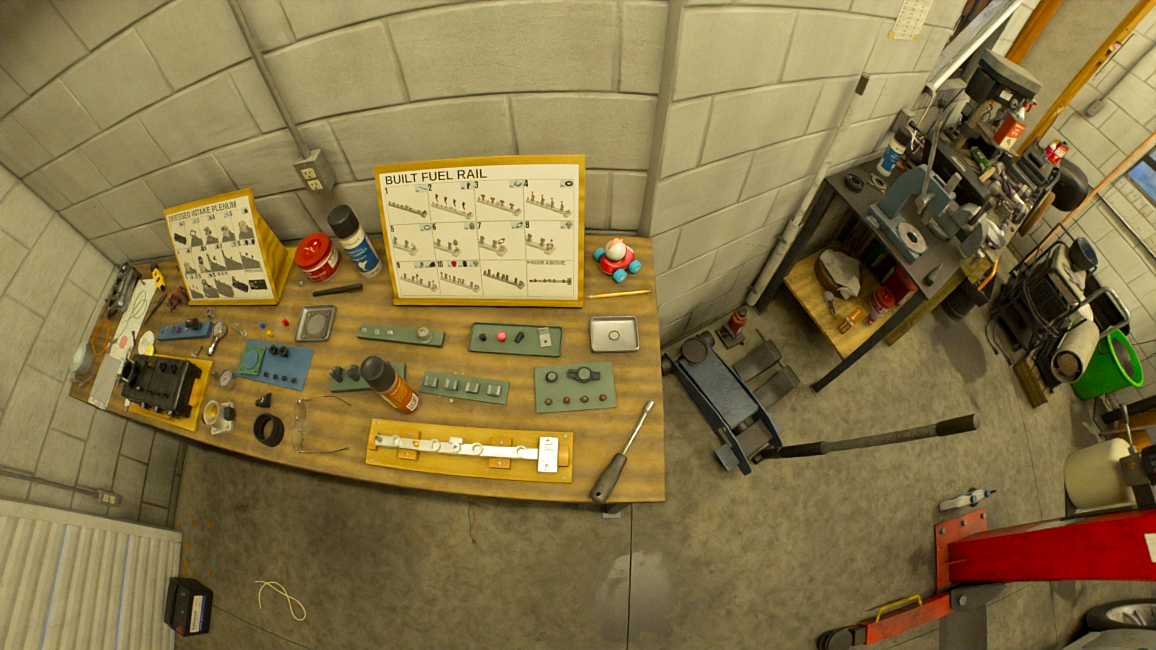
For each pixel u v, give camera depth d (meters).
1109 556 0.501
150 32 0.431
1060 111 1.210
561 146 0.846
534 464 0.798
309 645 1.236
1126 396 1.346
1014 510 1.310
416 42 0.614
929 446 1.571
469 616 1.363
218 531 1.444
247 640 1.196
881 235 1.102
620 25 0.594
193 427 0.816
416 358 0.920
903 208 1.167
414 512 1.563
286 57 0.589
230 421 0.831
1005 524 1.287
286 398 0.874
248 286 0.973
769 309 1.965
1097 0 0.608
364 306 0.988
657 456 0.810
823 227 1.670
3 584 0.470
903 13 0.668
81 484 0.899
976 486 1.425
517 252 0.906
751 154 0.954
